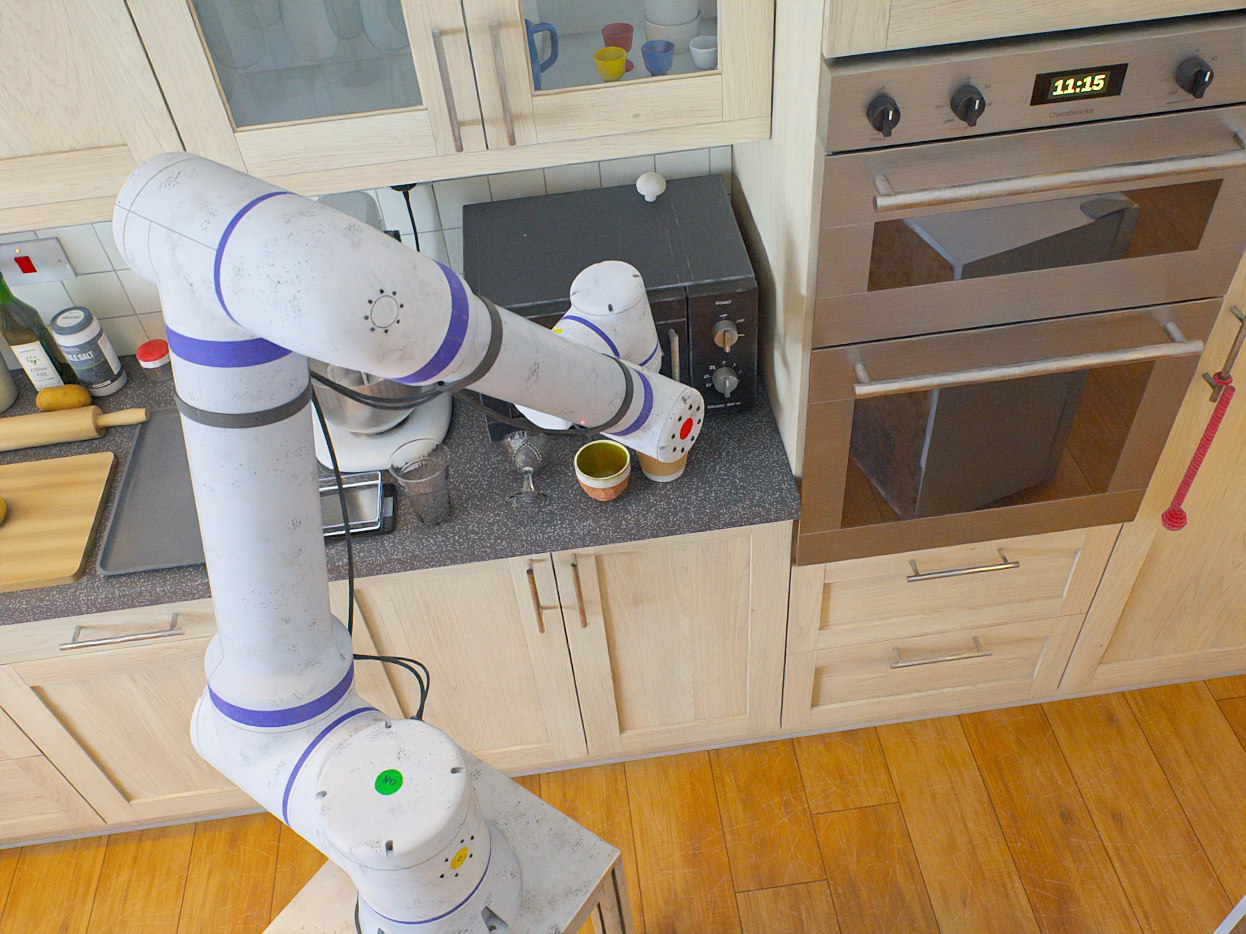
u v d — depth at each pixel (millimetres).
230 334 905
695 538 1793
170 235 863
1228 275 1486
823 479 1687
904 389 1484
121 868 2316
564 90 1474
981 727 2410
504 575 1815
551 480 1770
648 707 2162
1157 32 1226
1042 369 1489
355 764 1130
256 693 1120
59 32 1347
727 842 2264
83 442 1916
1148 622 2155
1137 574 2017
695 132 1543
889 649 2101
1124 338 1547
